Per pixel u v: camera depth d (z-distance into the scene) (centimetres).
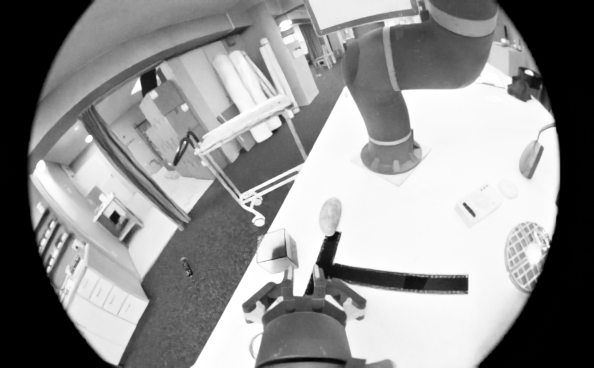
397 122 41.6
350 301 15.7
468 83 20.2
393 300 27.3
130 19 86.2
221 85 283.2
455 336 15.9
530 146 21.0
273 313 14.7
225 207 215.0
